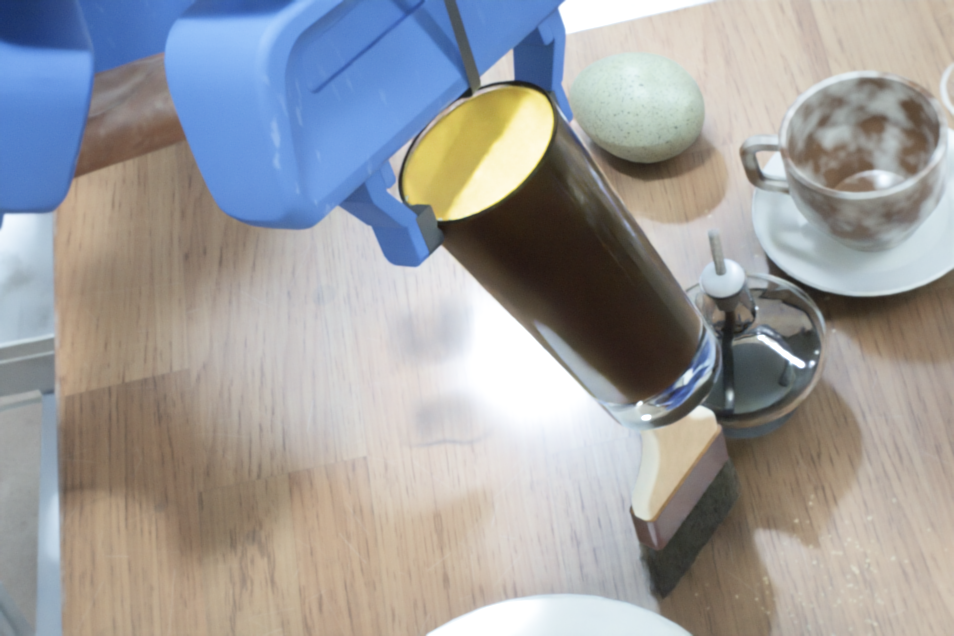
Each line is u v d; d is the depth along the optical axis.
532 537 1.241
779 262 1.290
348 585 1.245
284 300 1.365
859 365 1.263
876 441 1.234
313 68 0.829
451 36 0.874
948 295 1.279
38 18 1.036
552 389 1.293
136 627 1.255
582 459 1.263
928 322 1.271
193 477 1.305
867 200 1.238
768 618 1.186
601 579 1.218
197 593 1.260
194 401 1.335
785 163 1.260
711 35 1.421
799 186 1.257
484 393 1.300
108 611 1.264
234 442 1.313
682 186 1.358
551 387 1.294
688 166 1.366
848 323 1.281
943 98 1.359
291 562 1.260
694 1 1.613
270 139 0.810
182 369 1.350
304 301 1.362
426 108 0.868
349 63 0.840
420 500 1.267
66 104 1.021
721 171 1.359
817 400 1.256
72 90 1.020
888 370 1.258
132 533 1.291
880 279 1.279
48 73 1.016
